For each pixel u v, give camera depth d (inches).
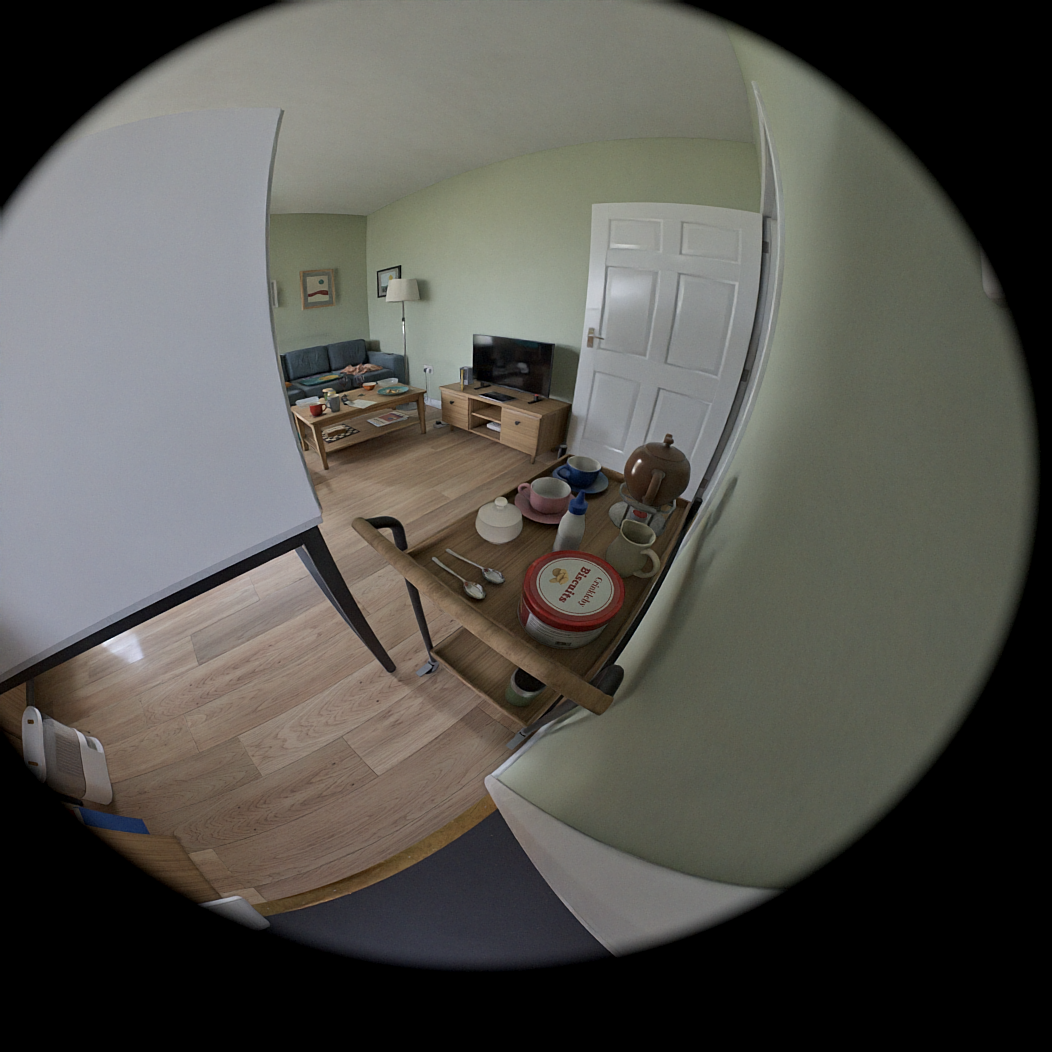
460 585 19.29
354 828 13.38
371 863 8.84
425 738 26.71
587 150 42.40
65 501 5.59
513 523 21.29
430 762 23.66
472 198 71.36
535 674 9.80
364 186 71.02
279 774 17.79
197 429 10.62
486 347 88.24
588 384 75.34
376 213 100.92
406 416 103.21
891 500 1.97
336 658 35.96
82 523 6.50
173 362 8.54
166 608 11.43
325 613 42.86
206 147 3.44
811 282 7.12
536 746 21.22
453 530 23.40
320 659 35.34
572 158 46.26
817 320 6.77
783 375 12.41
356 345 130.42
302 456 15.81
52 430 4.50
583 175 48.28
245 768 16.74
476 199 70.81
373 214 102.38
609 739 8.15
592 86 17.15
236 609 40.01
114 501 7.94
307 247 97.08
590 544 22.75
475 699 32.24
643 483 21.06
